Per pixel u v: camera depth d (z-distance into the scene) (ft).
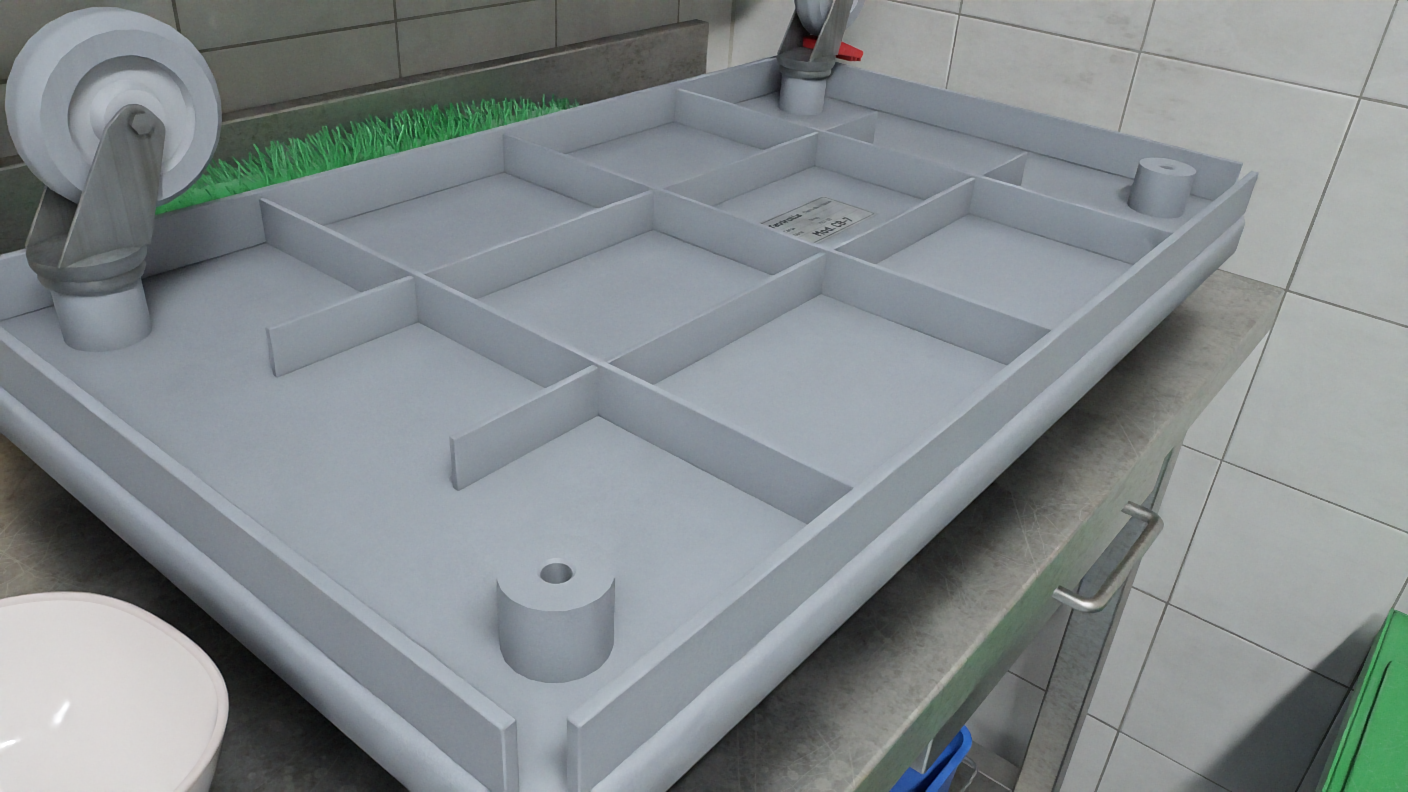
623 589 1.393
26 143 1.638
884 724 1.500
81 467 1.562
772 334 2.030
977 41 3.424
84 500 1.604
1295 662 3.532
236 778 1.356
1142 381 2.403
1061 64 3.285
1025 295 2.254
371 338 1.909
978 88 3.481
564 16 3.332
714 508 1.554
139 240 1.794
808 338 2.025
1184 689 3.834
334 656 1.246
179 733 1.260
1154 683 3.904
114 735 1.304
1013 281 2.312
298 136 2.685
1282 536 3.399
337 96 2.744
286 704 1.463
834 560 1.421
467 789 1.127
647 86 3.638
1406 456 3.082
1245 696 3.692
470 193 2.549
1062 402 1.989
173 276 2.078
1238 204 2.659
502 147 2.650
